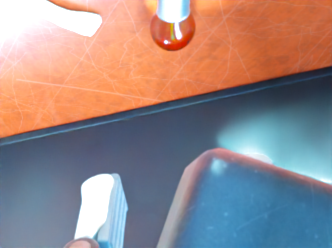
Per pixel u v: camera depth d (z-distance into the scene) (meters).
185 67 0.402
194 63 0.399
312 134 0.382
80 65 0.402
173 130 0.416
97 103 0.432
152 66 0.402
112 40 0.384
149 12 0.365
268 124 0.395
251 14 0.366
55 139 0.445
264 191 0.079
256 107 0.403
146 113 0.430
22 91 0.422
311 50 0.389
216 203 0.079
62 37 0.382
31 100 0.430
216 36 0.380
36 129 0.456
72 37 0.382
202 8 0.363
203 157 0.082
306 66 0.401
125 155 0.419
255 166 0.080
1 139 0.462
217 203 0.079
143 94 0.424
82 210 0.233
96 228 0.221
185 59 0.396
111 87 0.418
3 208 0.433
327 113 0.385
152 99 0.428
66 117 0.444
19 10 0.365
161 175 0.403
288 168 0.377
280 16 0.367
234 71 0.405
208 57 0.395
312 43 0.384
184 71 0.405
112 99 0.428
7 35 0.381
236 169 0.080
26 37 0.382
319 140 0.378
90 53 0.393
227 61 0.398
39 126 0.453
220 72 0.406
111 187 0.238
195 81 0.413
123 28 0.376
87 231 0.221
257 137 0.393
